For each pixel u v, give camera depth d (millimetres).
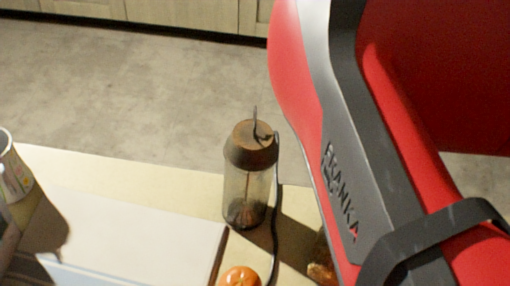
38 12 2590
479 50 240
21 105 2283
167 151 2161
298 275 879
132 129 2221
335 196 199
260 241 914
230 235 919
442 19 241
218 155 2156
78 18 2584
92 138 2189
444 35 240
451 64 242
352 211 185
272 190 974
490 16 242
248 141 787
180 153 2157
